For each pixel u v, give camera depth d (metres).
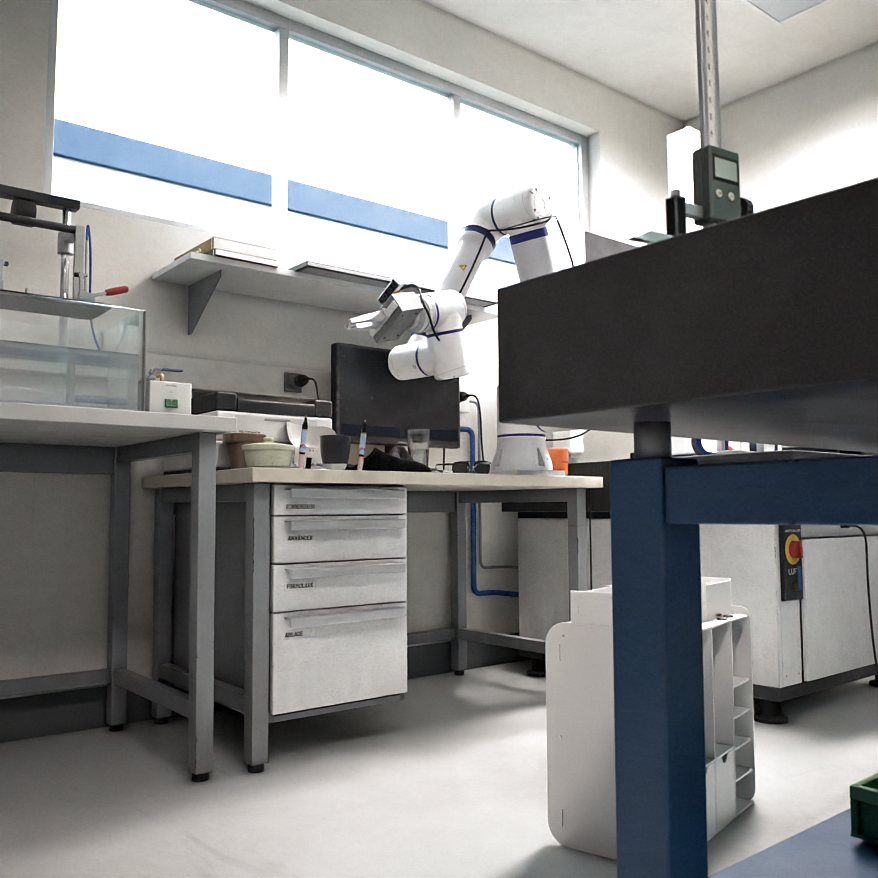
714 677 1.797
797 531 2.570
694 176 0.968
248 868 1.520
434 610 3.325
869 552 2.849
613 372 0.817
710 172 0.949
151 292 2.696
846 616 2.724
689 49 3.862
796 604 2.570
